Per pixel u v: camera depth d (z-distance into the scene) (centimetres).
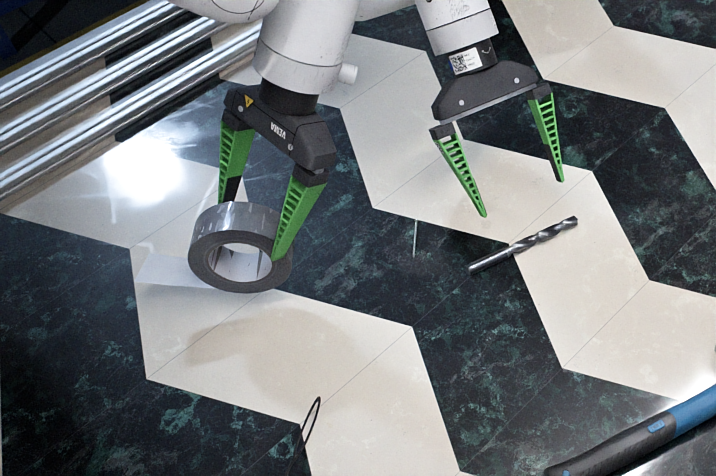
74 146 102.8
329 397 87.8
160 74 112.8
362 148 107.4
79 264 95.2
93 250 96.4
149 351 89.6
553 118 97.8
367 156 106.7
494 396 88.9
